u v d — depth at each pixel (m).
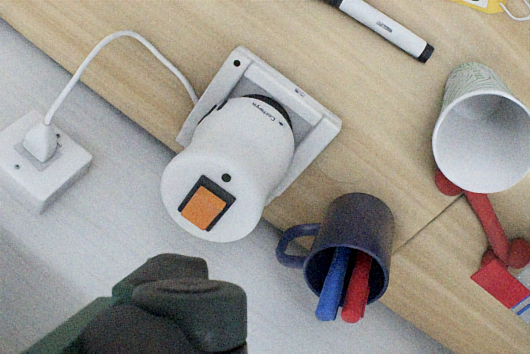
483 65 0.370
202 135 0.381
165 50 0.470
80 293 0.372
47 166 0.410
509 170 0.322
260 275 0.498
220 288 0.064
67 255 0.389
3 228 0.367
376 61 0.411
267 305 0.475
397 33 0.376
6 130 0.407
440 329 0.544
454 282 0.502
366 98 0.432
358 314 0.378
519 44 0.357
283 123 0.410
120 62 0.494
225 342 0.059
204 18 0.440
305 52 0.428
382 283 0.431
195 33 0.451
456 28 0.372
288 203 0.518
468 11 0.360
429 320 0.541
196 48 0.459
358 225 0.432
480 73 0.338
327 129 0.431
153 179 0.506
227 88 0.439
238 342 0.061
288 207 0.521
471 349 0.546
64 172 0.417
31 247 0.373
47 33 0.504
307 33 0.418
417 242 0.492
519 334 0.511
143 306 0.059
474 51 0.376
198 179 0.343
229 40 0.444
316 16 0.407
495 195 0.436
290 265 0.455
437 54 0.389
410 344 0.548
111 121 0.528
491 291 0.343
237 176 0.336
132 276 0.078
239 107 0.397
